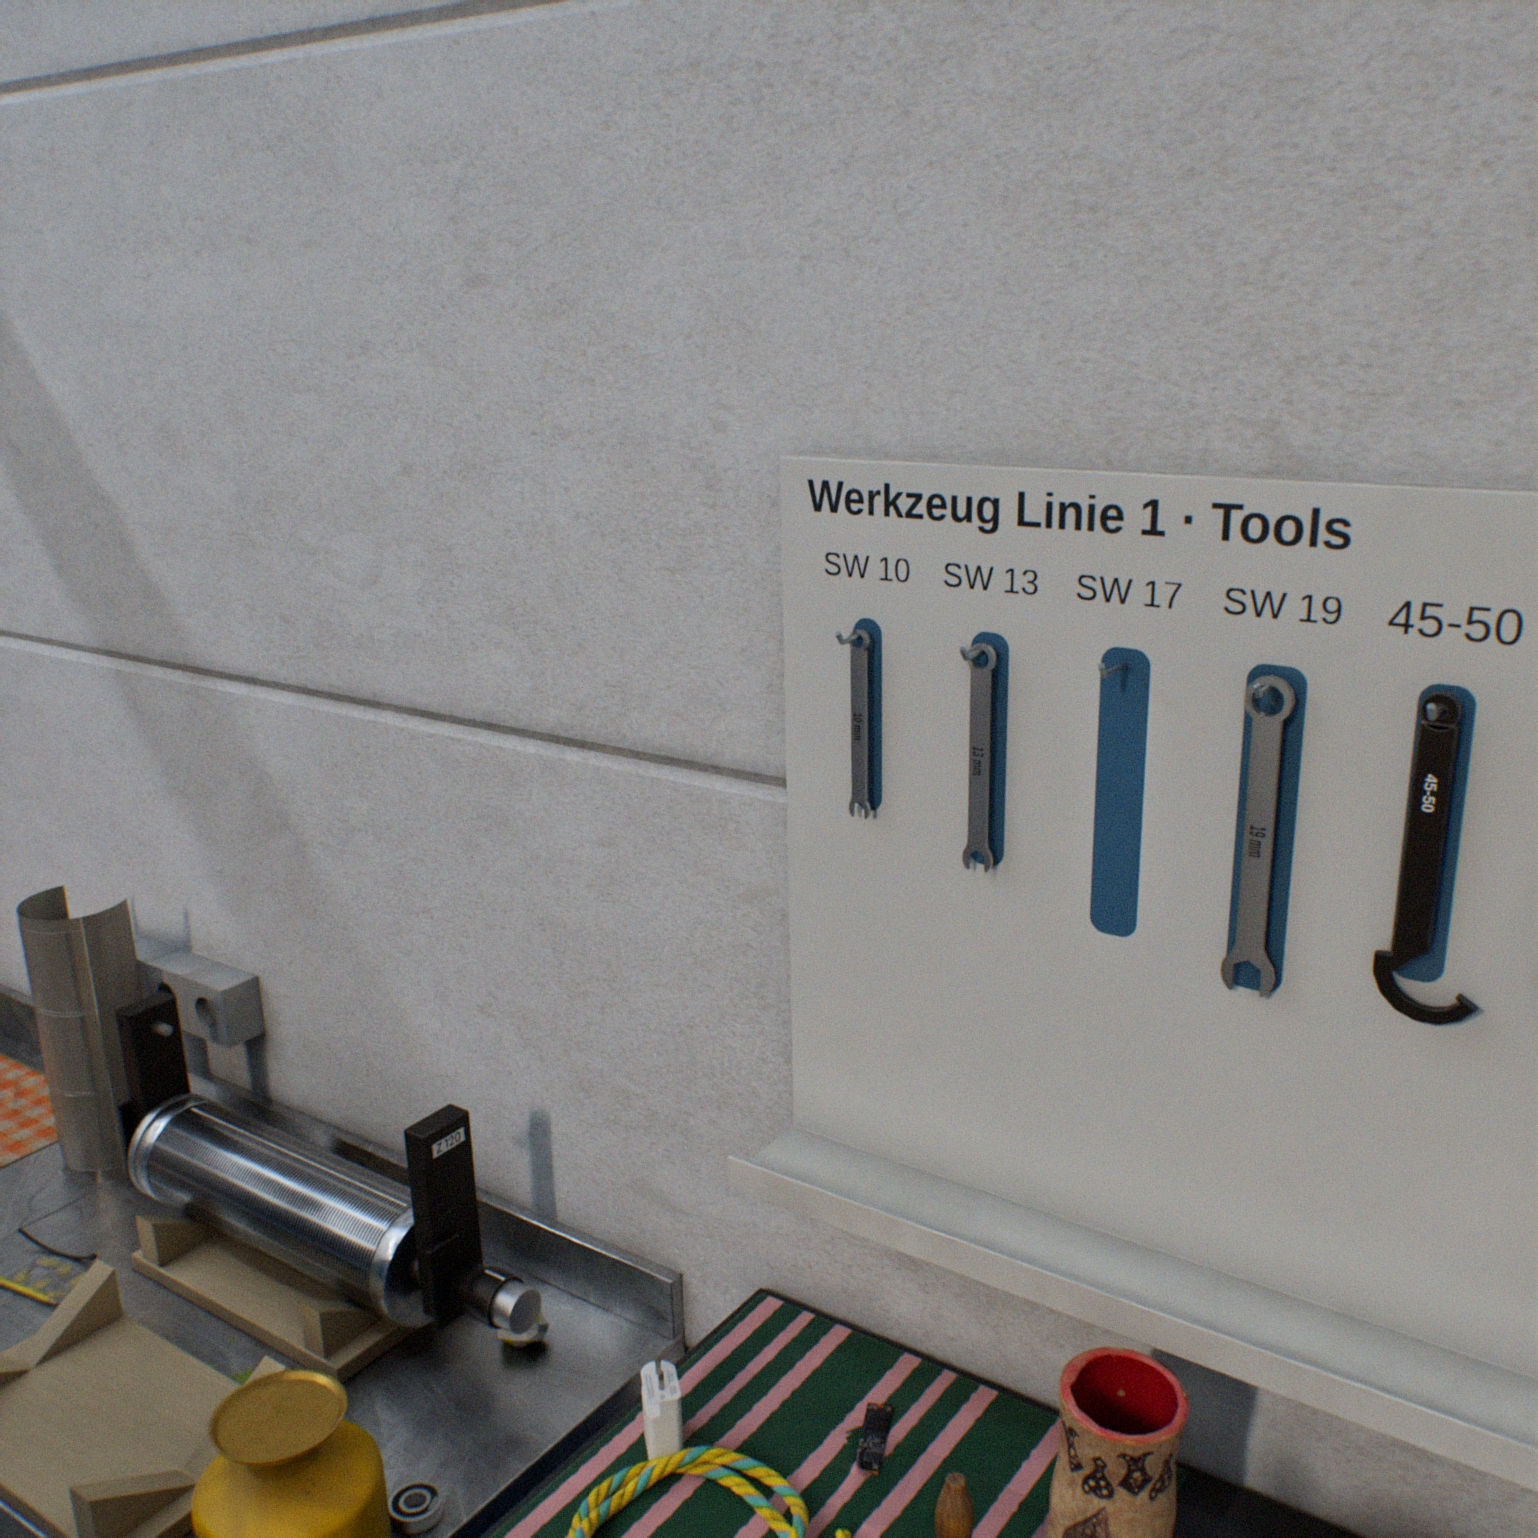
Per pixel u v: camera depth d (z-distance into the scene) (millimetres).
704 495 1259
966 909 1198
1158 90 971
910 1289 1359
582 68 1218
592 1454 1246
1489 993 984
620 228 1238
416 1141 1421
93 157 1602
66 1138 1829
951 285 1086
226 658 1698
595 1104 1537
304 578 1583
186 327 1587
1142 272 1006
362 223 1402
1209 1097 1119
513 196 1293
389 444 1458
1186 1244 1163
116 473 1726
